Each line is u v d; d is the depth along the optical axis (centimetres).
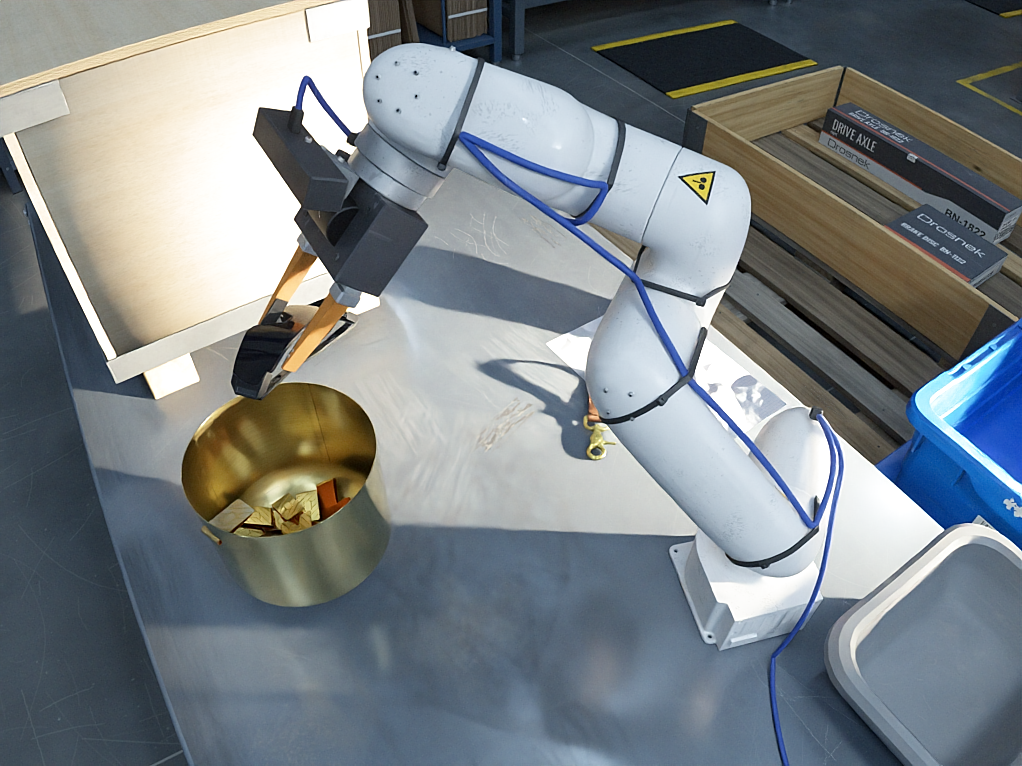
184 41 77.7
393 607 84.1
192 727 73.8
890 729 64.6
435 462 98.3
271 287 105.3
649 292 56.7
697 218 52.4
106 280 89.6
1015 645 77.9
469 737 74.1
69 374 108.7
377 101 51.2
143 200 86.2
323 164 52.6
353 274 59.4
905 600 78.7
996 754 67.4
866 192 233.9
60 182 78.9
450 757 72.7
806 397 171.6
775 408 105.1
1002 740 69.0
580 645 81.1
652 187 52.6
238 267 100.0
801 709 75.8
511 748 73.4
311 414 85.0
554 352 112.5
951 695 75.4
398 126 51.8
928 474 108.7
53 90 72.1
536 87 50.0
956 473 103.2
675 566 87.4
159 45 76.2
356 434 84.4
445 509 93.3
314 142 55.2
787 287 199.2
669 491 58.7
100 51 73.5
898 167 232.0
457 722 75.2
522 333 115.3
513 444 100.5
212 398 105.6
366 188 58.5
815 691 77.1
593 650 80.7
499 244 130.9
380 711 75.8
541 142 49.5
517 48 326.4
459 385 107.7
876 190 238.7
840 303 195.1
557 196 54.1
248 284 102.7
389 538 83.8
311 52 87.0
